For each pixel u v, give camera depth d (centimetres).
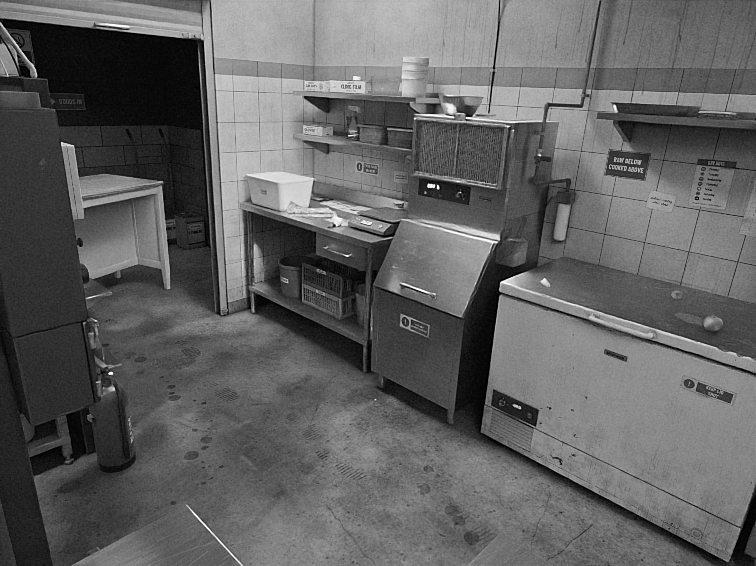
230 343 357.9
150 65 544.8
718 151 233.0
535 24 276.1
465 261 260.6
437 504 226.1
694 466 199.2
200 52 342.5
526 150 253.3
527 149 253.7
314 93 364.2
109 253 419.9
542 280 238.4
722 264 241.4
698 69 231.4
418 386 285.8
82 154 521.5
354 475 240.7
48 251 73.9
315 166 421.4
